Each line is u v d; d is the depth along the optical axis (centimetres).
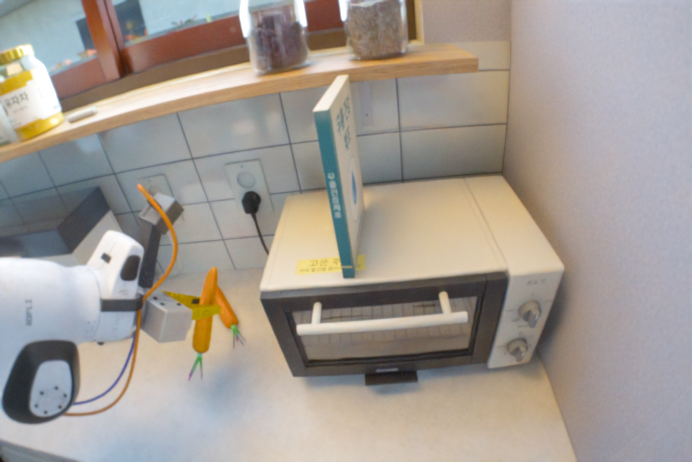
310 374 52.3
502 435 44.1
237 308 72.3
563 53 37.4
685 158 21.4
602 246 35.2
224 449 47.3
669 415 23.0
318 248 48.5
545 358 51.6
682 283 22.6
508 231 46.1
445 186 57.7
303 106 60.2
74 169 67.0
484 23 50.9
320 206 57.4
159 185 68.7
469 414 47.8
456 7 49.7
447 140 63.3
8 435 47.3
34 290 25.8
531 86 48.3
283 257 47.8
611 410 32.1
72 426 49.9
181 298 49.9
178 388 57.0
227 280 80.1
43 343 26.4
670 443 22.4
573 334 42.5
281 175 68.2
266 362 60.5
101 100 65.0
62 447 46.2
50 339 27.4
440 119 61.0
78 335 30.7
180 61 62.9
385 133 62.9
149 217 39.7
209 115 61.0
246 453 46.7
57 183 69.1
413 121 61.4
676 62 20.5
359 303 42.5
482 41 52.6
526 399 47.9
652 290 26.6
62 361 27.8
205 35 62.3
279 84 43.9
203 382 57.9
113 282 34.0
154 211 40.2
